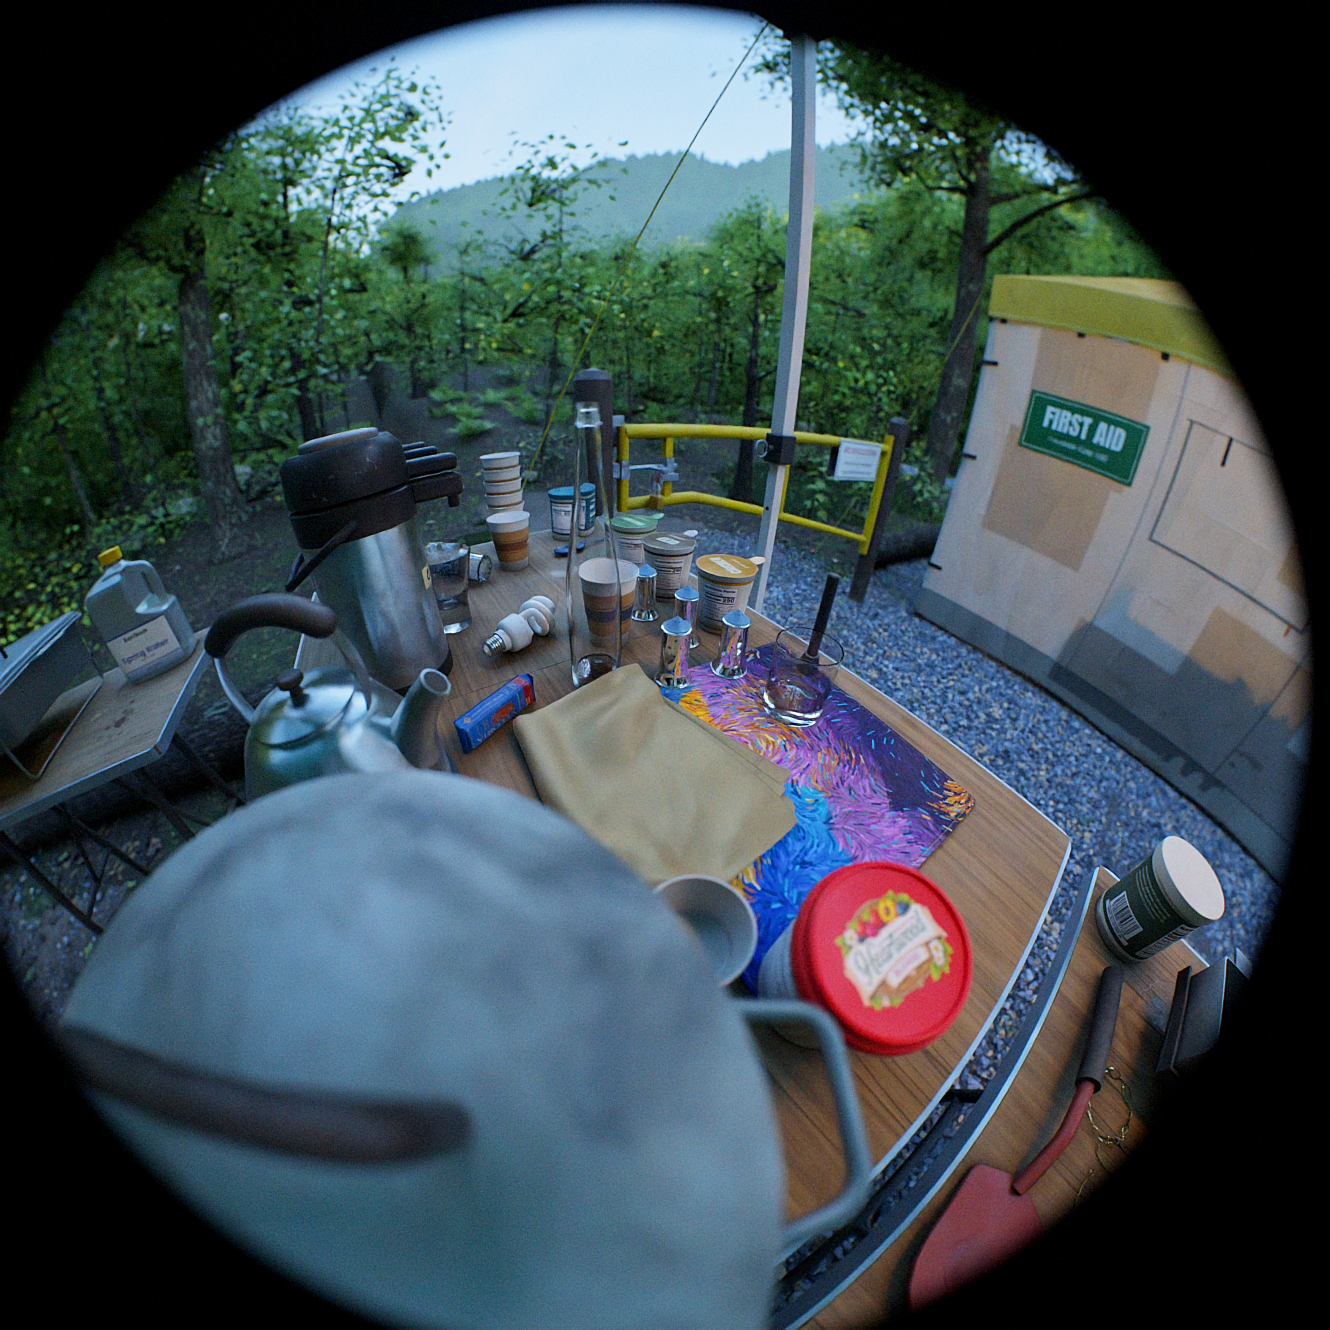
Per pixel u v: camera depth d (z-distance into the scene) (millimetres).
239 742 1154
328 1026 68
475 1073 67
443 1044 71
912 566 3156
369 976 80
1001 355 1278
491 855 119
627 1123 63
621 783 393
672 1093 69
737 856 332
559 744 426
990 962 237
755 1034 226
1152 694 1150
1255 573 584
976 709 1617
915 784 394
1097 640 1370
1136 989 171
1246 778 716
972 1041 192
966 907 281
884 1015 147
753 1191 51
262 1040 60
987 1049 599
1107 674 1357
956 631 2124
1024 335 1127
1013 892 283
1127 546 1107
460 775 412
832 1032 99
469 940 93
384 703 311
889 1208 379
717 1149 59
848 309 3504
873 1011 150
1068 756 1345
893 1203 388
